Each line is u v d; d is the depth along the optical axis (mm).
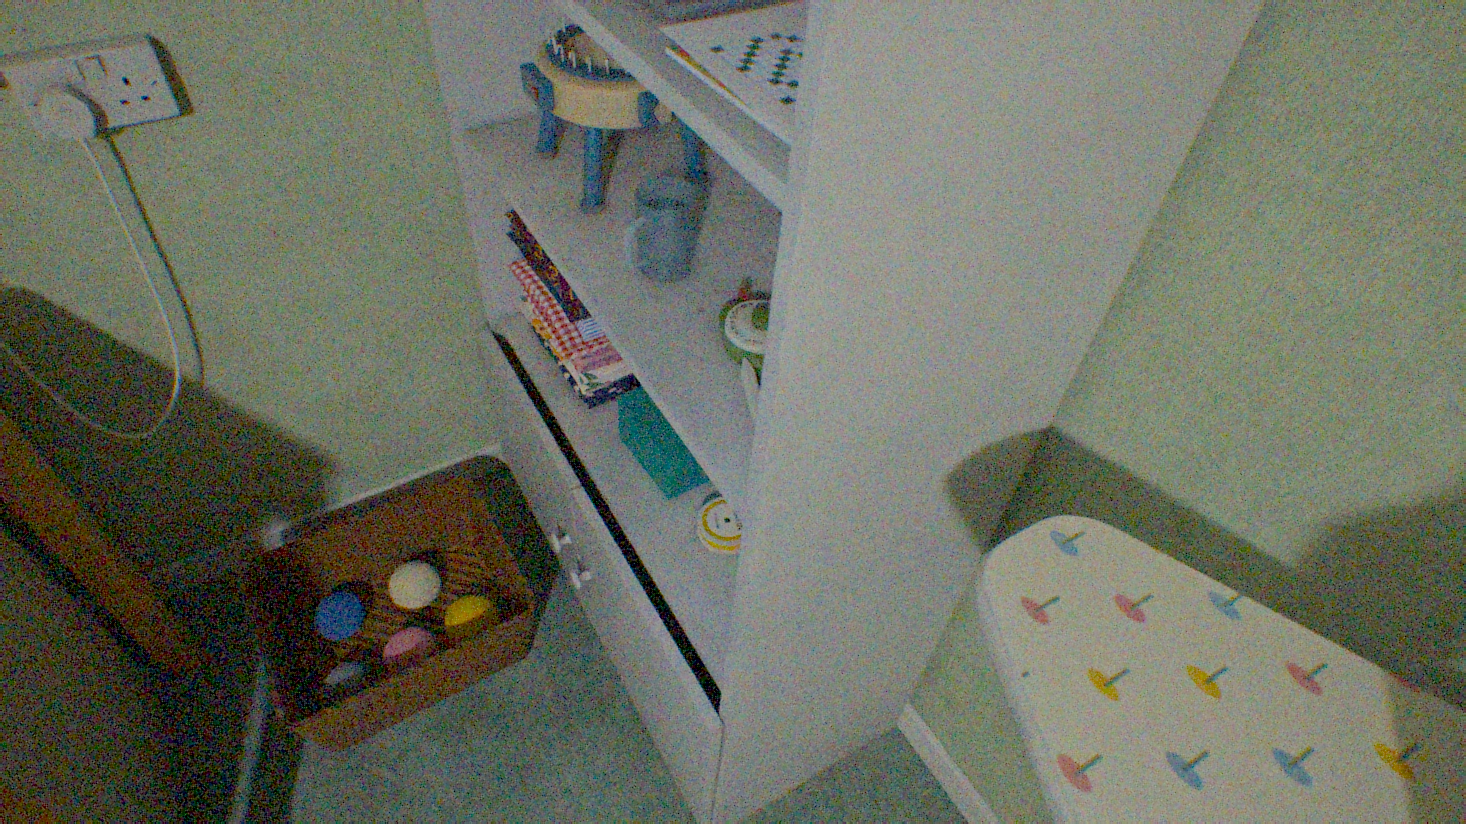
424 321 1414
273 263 1213
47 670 1031
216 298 1205
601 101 936
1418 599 606
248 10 992
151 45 940
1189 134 605
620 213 1026
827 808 1302
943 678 1238
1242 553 721
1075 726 499
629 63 614
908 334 591
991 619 555
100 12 923
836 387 589
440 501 1518
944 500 834
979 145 491
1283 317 621
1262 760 489
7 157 968
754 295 926
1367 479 608
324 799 1285
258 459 1429
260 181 1128
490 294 1361
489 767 1326
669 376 833
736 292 929
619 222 1013
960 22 419
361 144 1164
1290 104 568
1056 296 666
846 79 406
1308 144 567
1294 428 643
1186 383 712
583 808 1289
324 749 1315
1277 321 626
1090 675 521
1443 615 595
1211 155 627
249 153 1098
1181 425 730
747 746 1046
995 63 452
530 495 1519
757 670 885
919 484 776
